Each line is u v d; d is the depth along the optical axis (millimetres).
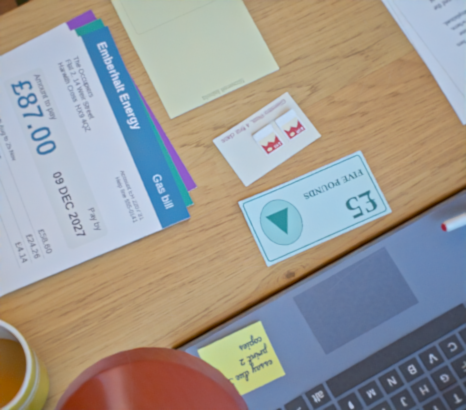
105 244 1002
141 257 1003
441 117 1040
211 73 1055
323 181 1021
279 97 1047
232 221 1012
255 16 1073
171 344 979
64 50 1061
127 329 984
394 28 1068
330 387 948
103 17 1075
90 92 1048
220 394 641
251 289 993
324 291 974
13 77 1053
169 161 1027
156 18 1073
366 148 1031
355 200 1015
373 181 1021
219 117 1042
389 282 976
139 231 1005
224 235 1008
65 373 973
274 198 1017
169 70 1056
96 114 1041
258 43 1063
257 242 1004
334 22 1070
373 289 974
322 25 1069
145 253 1004
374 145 1032
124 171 1023
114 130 1036
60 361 976
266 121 1039
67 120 1039
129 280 997
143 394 621
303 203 1015
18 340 933
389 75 1053
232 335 958
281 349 960
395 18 1069
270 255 1001
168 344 979
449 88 1046
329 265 1000
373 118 1040
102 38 1064
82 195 1017
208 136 1037
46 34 1069
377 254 983
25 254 1000
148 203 1013
